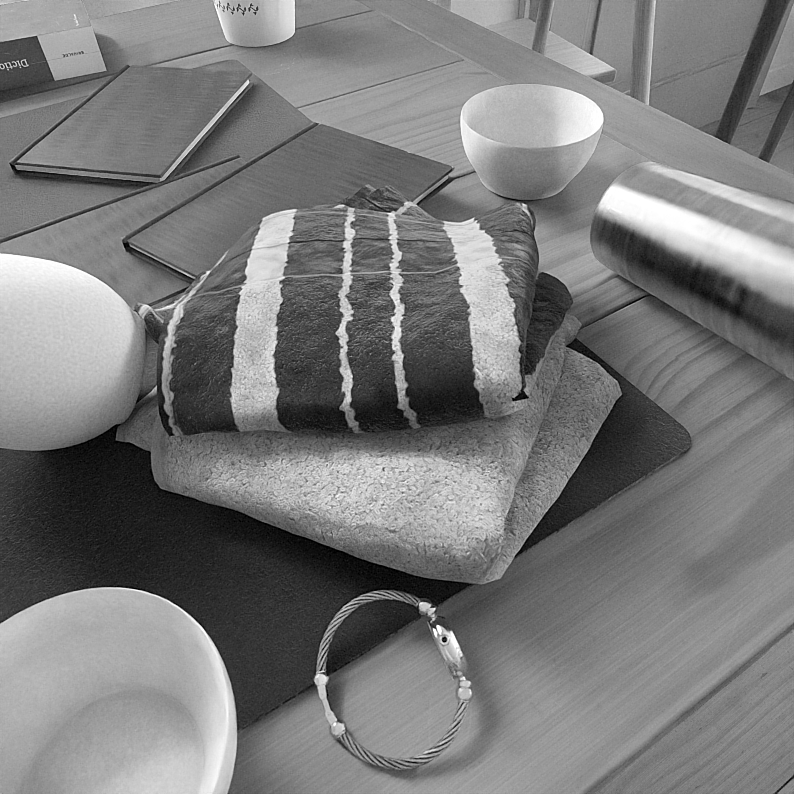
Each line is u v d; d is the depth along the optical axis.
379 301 0.302
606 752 0.234
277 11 0.674
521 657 0.257
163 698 0.244
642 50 1.067
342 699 0.249
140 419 0.323
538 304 0.327
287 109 0.584
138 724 0.239
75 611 0.229
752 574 0.278
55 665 0.236
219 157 0.529
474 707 0.245
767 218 0.312
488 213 0.383
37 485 0.316
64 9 0.668
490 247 0.331
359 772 0.232
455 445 0.276
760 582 0.275
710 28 1.836
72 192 0.499
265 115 0.578
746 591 0.273
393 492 0.260
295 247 0.340
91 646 0.239
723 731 0.918
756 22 1.939
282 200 0.442
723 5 1.806
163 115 0.559
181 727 0.237
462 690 0.238
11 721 0.227
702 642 0.259
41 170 0.516
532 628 0.265
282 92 0.616
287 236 0.350
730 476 0.311
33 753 0.231
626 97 0.587
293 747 0.238
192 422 0.288
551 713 0.243
